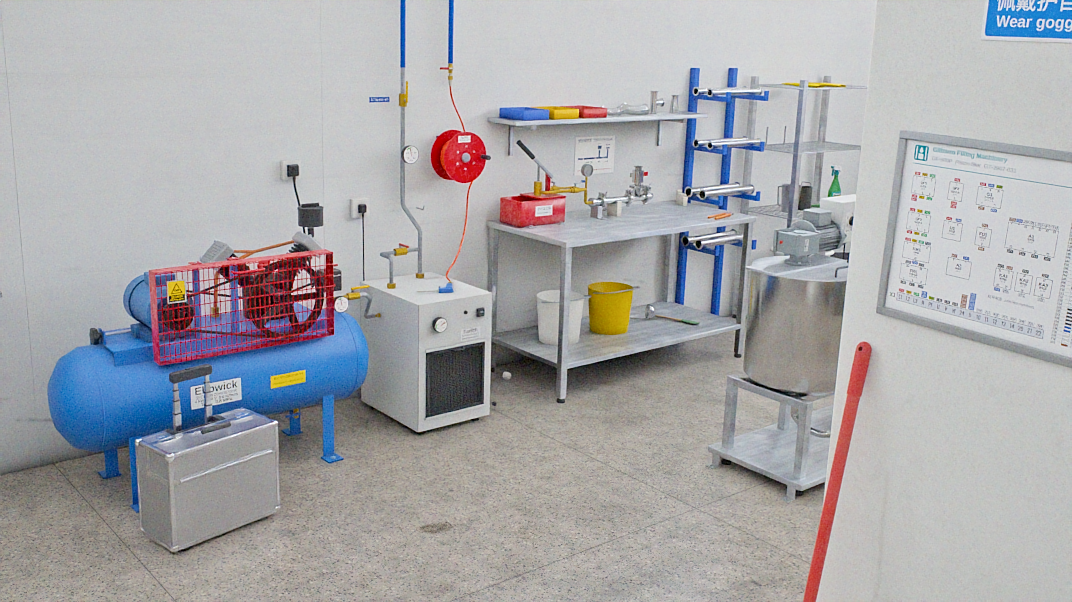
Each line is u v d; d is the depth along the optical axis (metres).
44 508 3.975
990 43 1.674
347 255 5.046
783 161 7.003
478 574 3.609
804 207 6.762
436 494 4.206
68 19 4.051
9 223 4.068
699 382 5.647
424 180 5.235
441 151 5.153
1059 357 1.646
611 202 5.736
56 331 4.263
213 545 3.743
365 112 4.948
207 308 4.652
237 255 4.690
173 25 4.306
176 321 3.966
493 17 5.295
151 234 4.427
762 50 6.639
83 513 3.947
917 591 1.907
